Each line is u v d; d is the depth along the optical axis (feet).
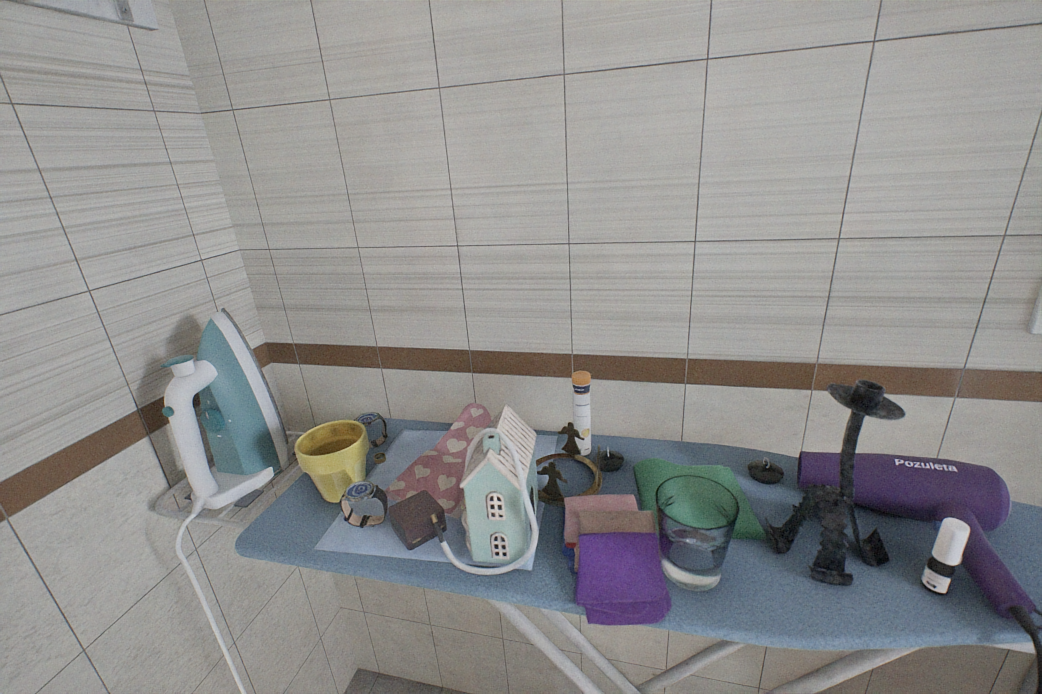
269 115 2.811
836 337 2.514
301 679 3.957
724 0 2.103
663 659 3.698
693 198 2.430
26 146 2.110
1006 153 2.067
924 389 2.503
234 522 2.436
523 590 1.889
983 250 2.217
